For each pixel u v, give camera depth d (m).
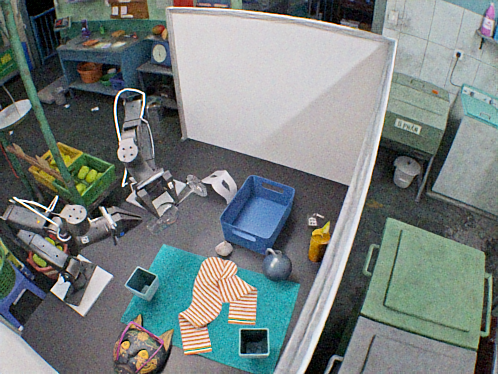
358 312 1.355
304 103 1.273
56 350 0.907
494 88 2.115
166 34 2.946
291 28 1.071
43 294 1.730
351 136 1.277
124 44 3.115
